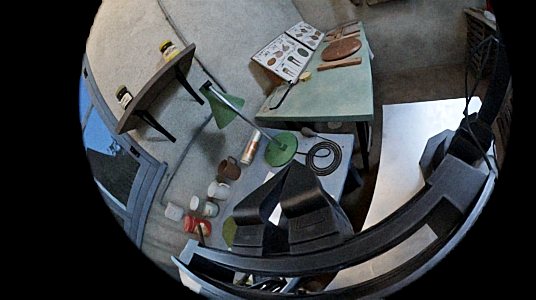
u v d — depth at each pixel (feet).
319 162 1.219
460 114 0.556
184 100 1.456
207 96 1.140
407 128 0.980
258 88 2.648
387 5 2.749
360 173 2.712
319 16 4.178
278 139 1.691
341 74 1.883
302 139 1.585
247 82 2.439
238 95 2.256
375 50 4.204
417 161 0.705
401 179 0.704
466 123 0.260
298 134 1.689
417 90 3.174
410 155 0.790
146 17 0.735
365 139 1.927
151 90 0.780
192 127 1.517
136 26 0.619
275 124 2.933
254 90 2.561
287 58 2.709
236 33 2.255
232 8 2.138
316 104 1.692
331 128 4.387
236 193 1.376
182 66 1.271
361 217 1.830
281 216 0.209
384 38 3.672
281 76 2.401
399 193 0.629
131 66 0.692
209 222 1.035
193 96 1.574
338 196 0.854
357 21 3.482
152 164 0.875
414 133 0.892
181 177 1.180
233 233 0.801
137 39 0.703
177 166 1.150
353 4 3.311
